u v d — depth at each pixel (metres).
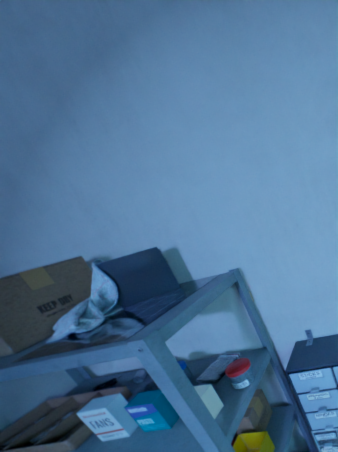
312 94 0.602
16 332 0.558
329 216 0.722
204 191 0.712
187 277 0.832
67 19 0.569
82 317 0.599
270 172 0.681
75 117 0.651
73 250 0.813
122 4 0.553
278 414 0.999
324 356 0.789
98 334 0.527
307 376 0.773
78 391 0.957
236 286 0.810
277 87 0.600
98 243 0.798
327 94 0.600
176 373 0.482
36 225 0.784
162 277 0.719
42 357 0.487
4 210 0.769
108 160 0.691
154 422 0.645
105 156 0.687
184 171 0.692
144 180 0.708
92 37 0.580
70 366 0.470
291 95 0.605
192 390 0.511
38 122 0.661
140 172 0.700
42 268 0.620
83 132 0.665
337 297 0.832
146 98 0.625
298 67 0.582
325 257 0.775
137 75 0.606
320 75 0.586
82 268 0.704
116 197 0.733
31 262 0.841
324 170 0.671
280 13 0.544
